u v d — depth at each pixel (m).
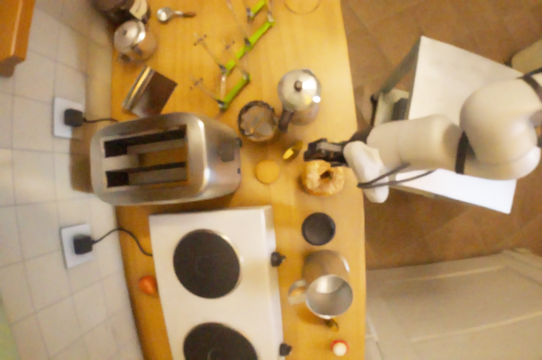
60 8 0.453
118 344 0.600
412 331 0.826
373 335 0.720
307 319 0.635
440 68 0.737
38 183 0.434
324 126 0.610
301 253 0.629
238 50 0.622
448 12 1.366
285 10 0.605
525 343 0.613
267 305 0.567
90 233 0.570
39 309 0.397
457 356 0.658
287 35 0.608
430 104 0.747
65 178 0.506
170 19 0.637
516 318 0.738
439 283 1.197
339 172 0.588
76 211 0.533
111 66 0.660
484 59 0.716
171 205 0.658
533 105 0.187
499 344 0.652
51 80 0.459
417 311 0.977
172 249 0.584
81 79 0.549
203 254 0.566
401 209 1.464
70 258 0.490
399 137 0.329
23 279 0.375
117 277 0.647
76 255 0.508
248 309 0.572
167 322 0.596
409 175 0.765
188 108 0.642
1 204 0.349
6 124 0.360
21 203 0.392
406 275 1.335
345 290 0.566
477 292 1.024
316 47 0.602
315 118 0.611
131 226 0.674
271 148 0.625
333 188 0.586
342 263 0.576
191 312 0.587
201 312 0.584
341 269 0.530
